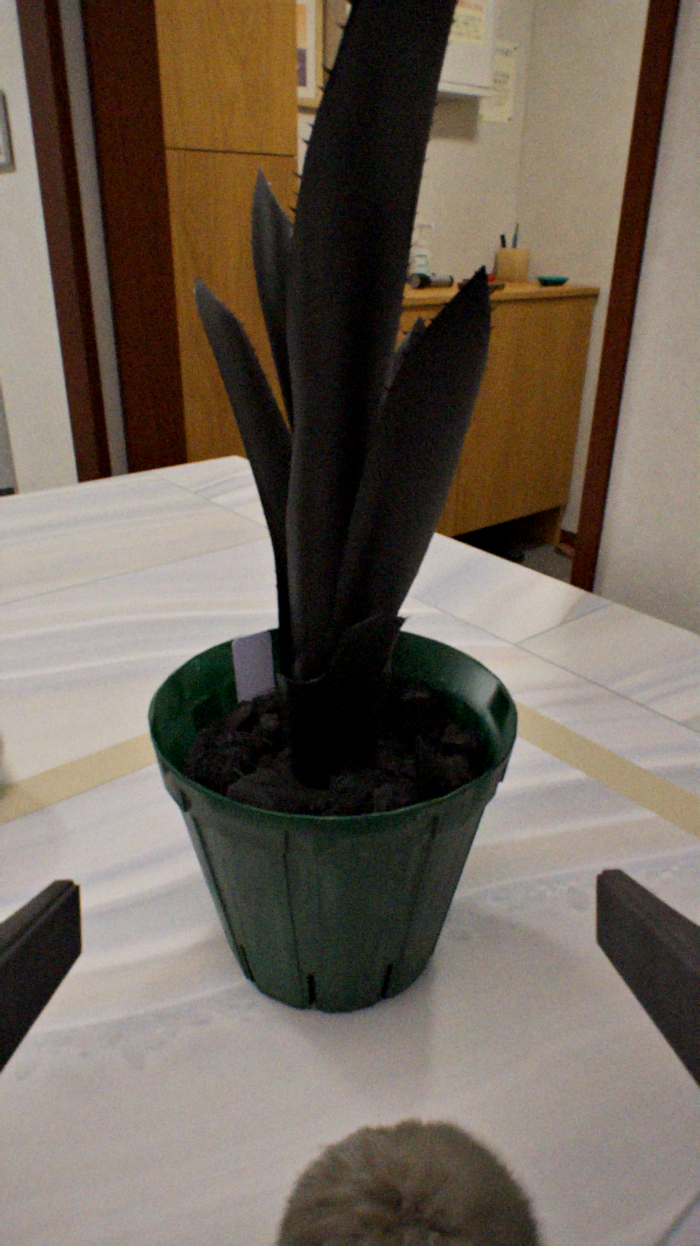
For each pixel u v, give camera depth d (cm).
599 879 14.2
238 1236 27.9
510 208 276.1
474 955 38.8
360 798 31.2
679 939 11.2
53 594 74.4
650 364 72.3
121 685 60.4
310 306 25.4
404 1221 23.2
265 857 30.1
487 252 276.6
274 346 31.3
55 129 134.3
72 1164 29.9
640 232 69.2
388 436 25.0
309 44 212.0
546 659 65.0
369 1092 32.6
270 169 180.2
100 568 80.0
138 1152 30.3
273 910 32.0
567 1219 28.5
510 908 41.5
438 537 89.2
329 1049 34.3
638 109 66.5
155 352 154.2
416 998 36.6
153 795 49.1
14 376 199.2
